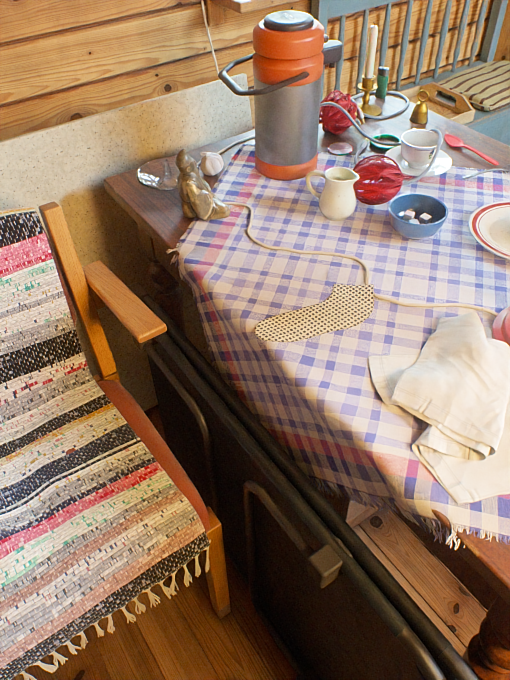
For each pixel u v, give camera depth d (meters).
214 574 1.131
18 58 1.468
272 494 0.941
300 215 1.116
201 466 1.287
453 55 2.315
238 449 0.997
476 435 0.722
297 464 0.934
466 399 0.754
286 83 1.042
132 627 1.294
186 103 1.371
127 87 1.671
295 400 0.859
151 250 1.278
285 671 1.223
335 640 0.983
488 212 1.081
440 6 2.170
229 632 1.281
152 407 1.736
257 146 1.198
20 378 1.111
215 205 1.097
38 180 1.263
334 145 1.310
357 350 0.858
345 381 0.816
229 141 1.344
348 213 1.081
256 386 0.957
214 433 1.083
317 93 1.113
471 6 2.261
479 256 1.011
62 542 0.924
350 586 0.816
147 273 1.518
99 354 1.214
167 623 1.297
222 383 1.016
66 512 0.956
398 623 0.727
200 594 1.341
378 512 1.476
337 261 1.011
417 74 2.252
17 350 1.098
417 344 0.863
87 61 1.567
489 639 0.766
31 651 0.864
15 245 1.017
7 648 0.837
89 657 1.252
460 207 1.123
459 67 2.391
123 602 0.928
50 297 1.093
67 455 1.042
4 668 0.848
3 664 0.843
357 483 0.800
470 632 1.269
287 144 1.152
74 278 1.115
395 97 1.496
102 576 0.898
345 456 0.795
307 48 1.033
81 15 1.493
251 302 0.940
